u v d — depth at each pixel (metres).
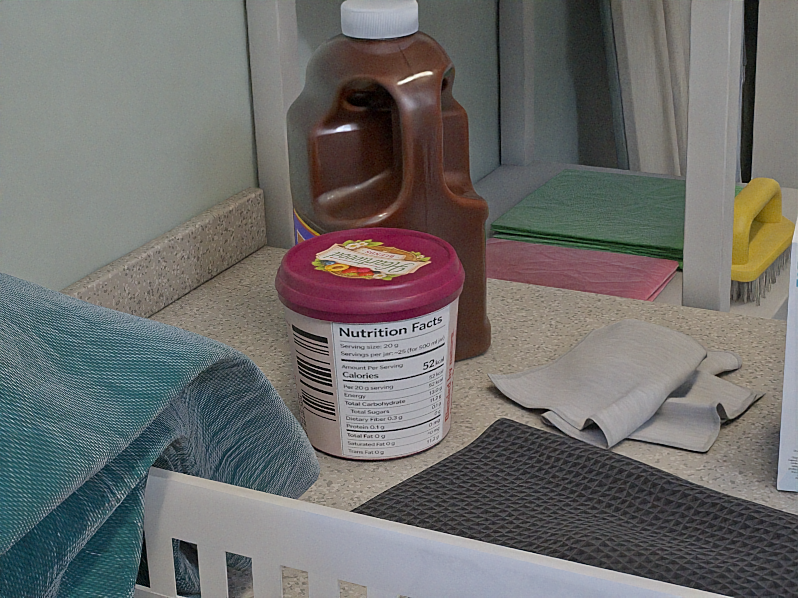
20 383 0.608
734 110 1.131
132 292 1.156
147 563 0.749
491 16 1.718
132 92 1.152
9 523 0.564
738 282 1.399
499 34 1.733
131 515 0.652
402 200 1.027
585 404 0.999
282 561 0.668
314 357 0.935
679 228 1.505
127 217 1.168
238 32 1.269
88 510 0.625
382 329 0.913
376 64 1.017
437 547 0.631
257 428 0.768
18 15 1.028
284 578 0.835
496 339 1.121
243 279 1.249
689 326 1.130
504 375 1.048
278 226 1.326
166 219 1.214
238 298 1.211
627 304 1.173
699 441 0.959
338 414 0.943
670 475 0.883
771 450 0.949
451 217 1.045
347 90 1.028
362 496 0.915
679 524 0.850
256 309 1.189
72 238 1.112
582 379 1.016
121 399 0.639
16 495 0.572
